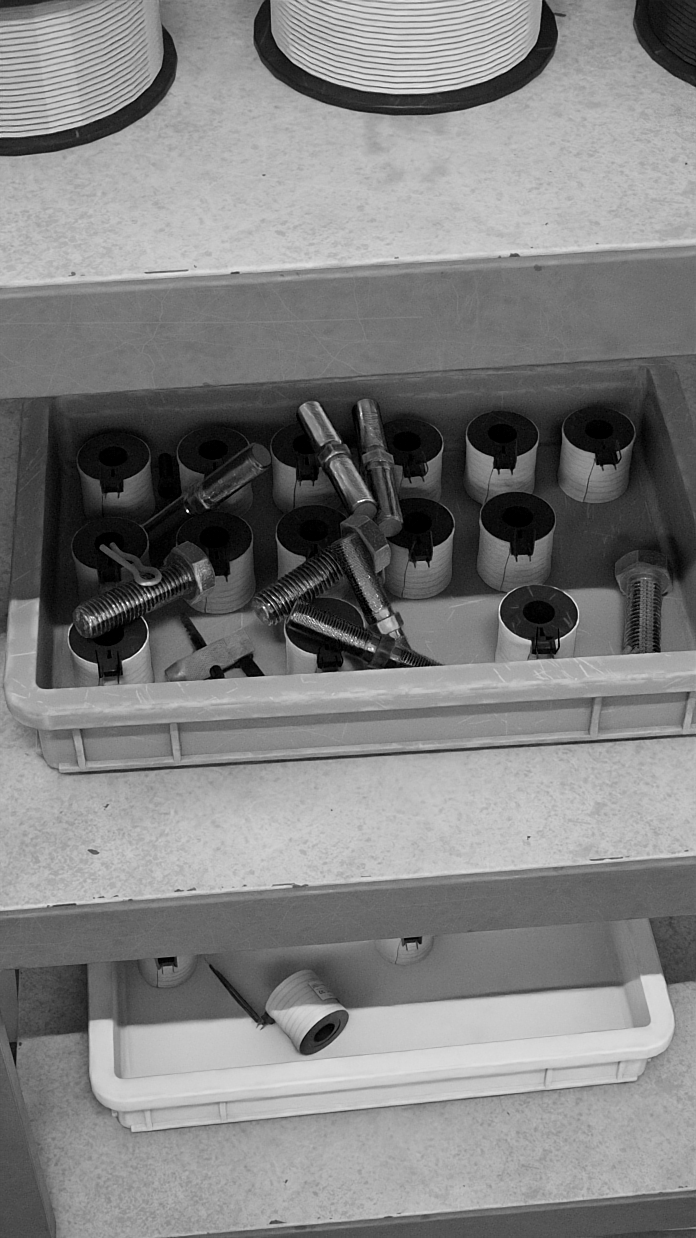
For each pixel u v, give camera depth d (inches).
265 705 35.06
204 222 25.57
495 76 27.73
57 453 41.91
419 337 25.74
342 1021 47.87
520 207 25.75
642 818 36.16
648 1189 45.98
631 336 26.07
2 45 25.66
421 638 38.83
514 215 25.62
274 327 25.39
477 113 27.40
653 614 38.20
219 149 26.80
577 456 40.82
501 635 37.41
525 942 50.39
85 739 36.16
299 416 40.78
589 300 25.54
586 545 40.68
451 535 38.84
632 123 27.18
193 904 35.05
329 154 26.69
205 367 25.79
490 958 50.05
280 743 36.68
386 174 26.33
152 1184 46.19
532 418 42.57
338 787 36.75
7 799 36.62
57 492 41.41
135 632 36.98
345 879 35.24
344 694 35.07
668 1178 46.18
